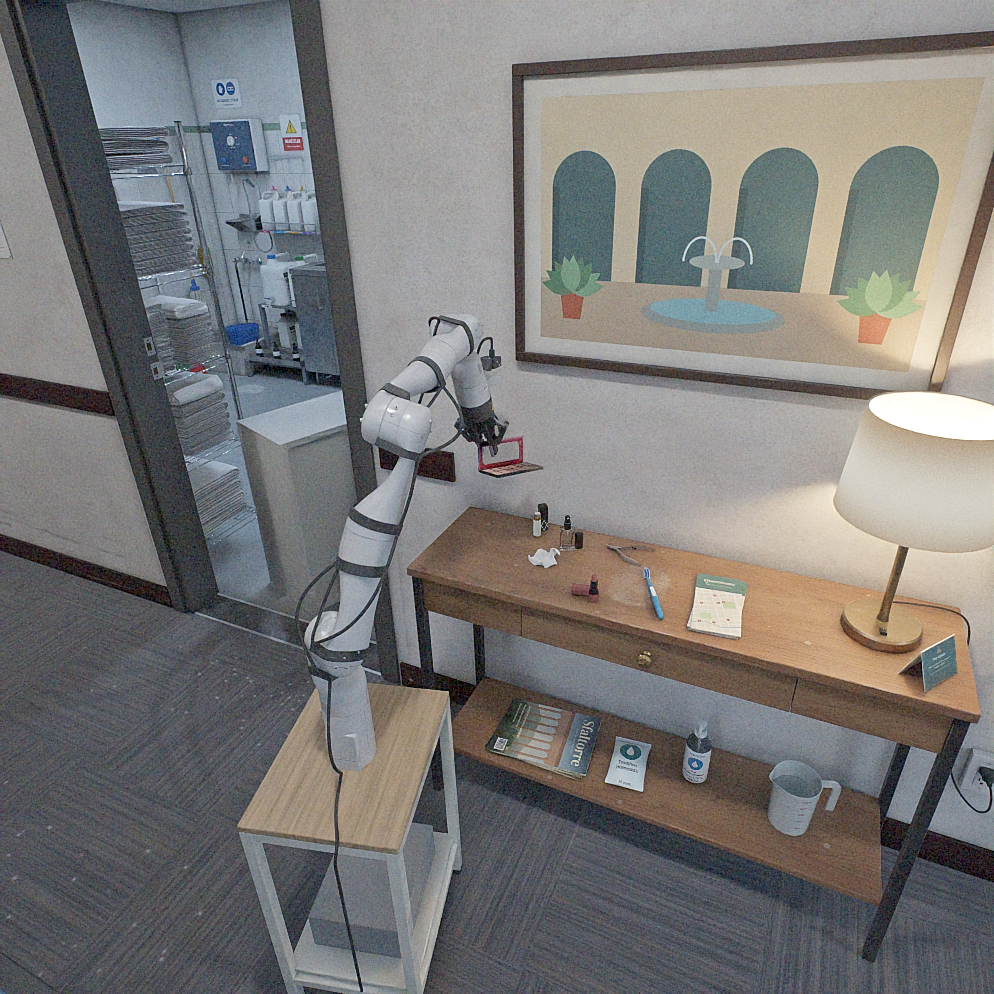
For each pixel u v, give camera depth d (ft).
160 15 16.707
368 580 3.919
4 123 6.907
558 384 5.548
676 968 5.254
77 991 4.651
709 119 4.277
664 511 5.637
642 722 6.741
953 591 4.928
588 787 5.994
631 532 5.857
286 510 8.634
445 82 4.900
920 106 3.823
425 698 5.005
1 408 9.191
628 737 6.478
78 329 7.804
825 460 4.912
